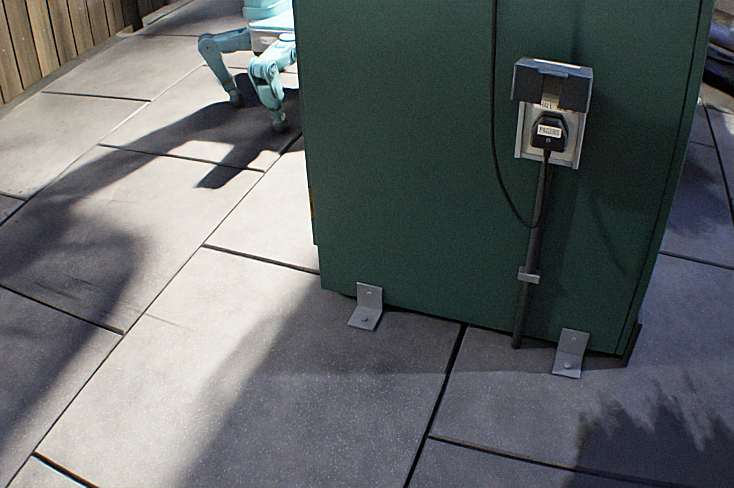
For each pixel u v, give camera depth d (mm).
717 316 1107
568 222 910
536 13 742
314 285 1232
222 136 1734
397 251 1069
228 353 1095
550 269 973
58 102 2036
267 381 1043
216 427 966
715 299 1146
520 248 972
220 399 1012
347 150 982
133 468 897
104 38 2388
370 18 833
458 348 1096
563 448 909
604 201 866
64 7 2109
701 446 876
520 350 1078
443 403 996
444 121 889
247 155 1642
